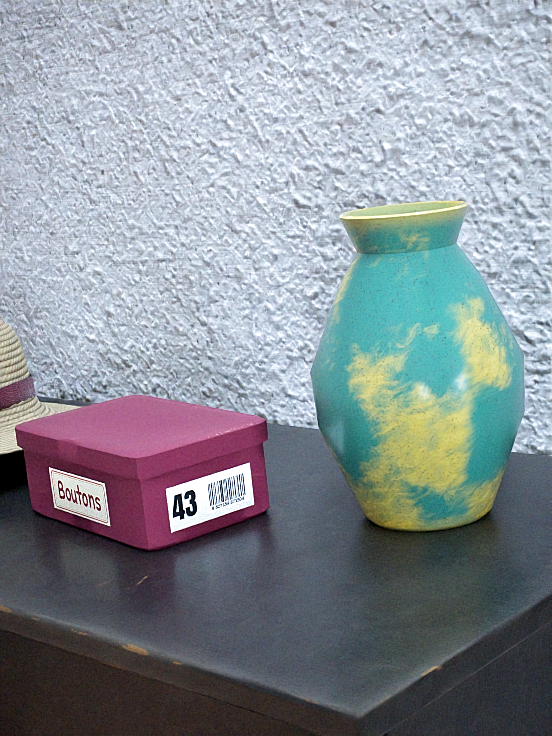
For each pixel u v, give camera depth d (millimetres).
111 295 1376
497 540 844
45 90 1377
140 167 1301
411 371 826
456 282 844
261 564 846
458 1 1010
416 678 657
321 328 1182
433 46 1035
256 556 862
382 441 840
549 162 986
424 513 865
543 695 763
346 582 798
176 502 897
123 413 1007
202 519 913
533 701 755
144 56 1263
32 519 1000
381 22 1064
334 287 1161
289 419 1235
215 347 1283
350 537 880
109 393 1414
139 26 1259
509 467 1004
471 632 704
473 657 691
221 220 1240
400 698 645
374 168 1101
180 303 1305
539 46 971
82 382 1443
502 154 1013
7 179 1456
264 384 1248
